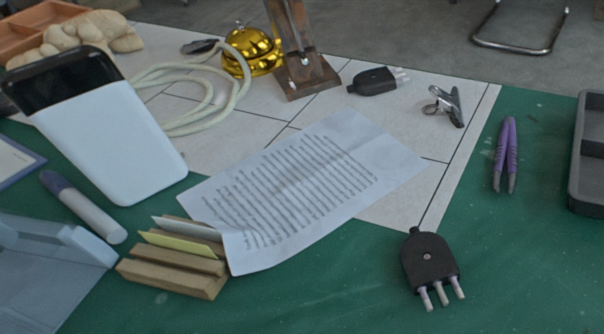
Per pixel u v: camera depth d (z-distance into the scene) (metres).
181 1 2.559
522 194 0.376
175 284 0.300
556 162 0.404
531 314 0.296
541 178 0.389
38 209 0.372
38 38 0.565
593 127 0.436
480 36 2.167
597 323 0.290
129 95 0.323
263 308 0.302
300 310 0.300
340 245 0.340
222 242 0.327
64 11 0.643
